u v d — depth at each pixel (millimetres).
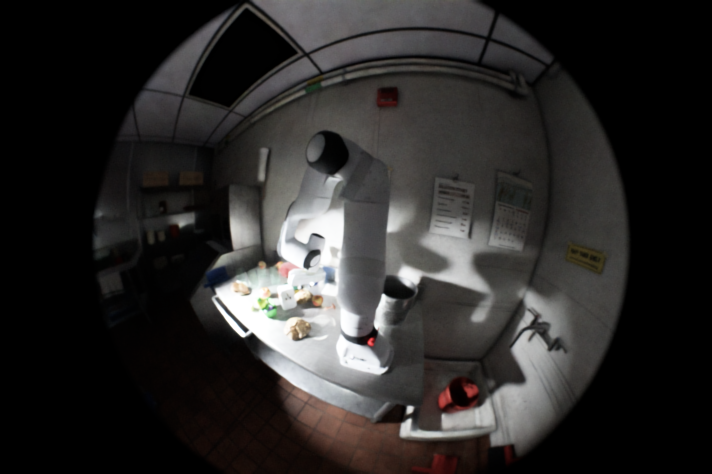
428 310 795
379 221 286
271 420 375
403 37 256
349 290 249
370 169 258
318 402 623
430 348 850
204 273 629
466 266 664
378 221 285
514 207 480
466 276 673
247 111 870
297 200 403
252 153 1027
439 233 670
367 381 315
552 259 346
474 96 393
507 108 327
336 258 930
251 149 1024
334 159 255
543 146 289
